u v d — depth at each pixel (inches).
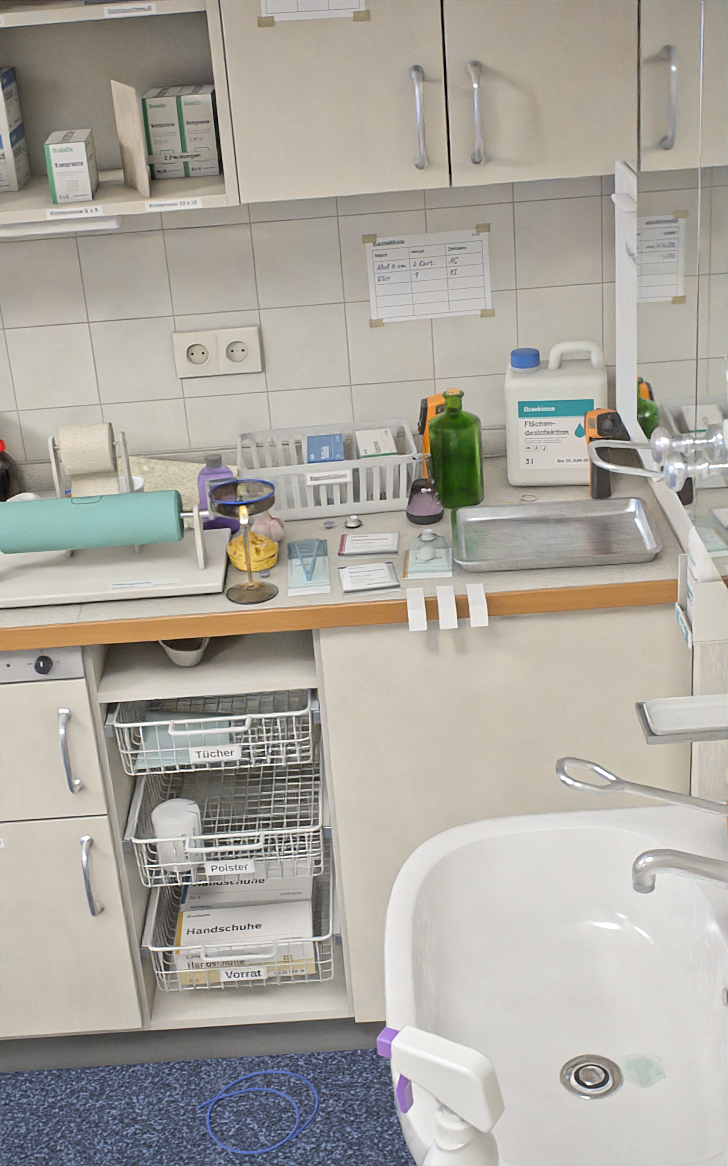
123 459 96.20
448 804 98.56
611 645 94.00
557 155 92.03
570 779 58.71
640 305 63.04
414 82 89.03
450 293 107.83
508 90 90.50
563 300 108.10
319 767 114.28
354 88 90.39
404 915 67.66
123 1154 101.95
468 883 72.81
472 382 110.49
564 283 107.61
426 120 91.16
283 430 109.11
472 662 94.41
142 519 93.84
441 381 110.44
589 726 96.30
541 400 103.33
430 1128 56.20
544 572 93.74
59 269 106.98
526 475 105.67
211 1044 108.99
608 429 100.40
